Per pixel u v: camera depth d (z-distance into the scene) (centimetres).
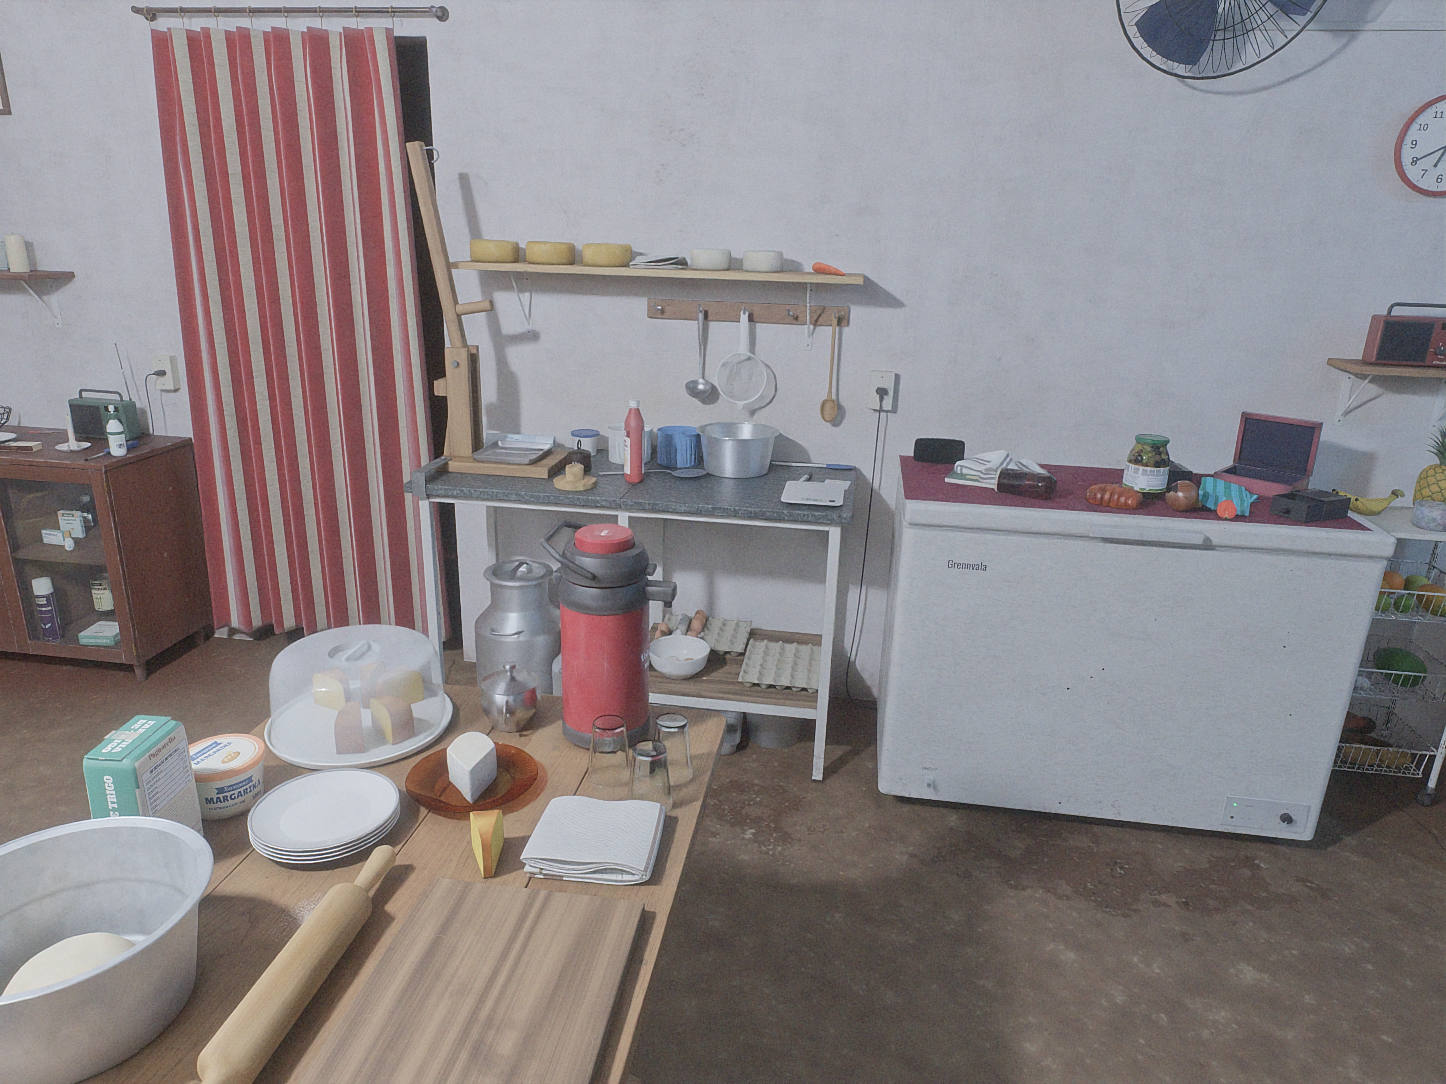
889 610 283.9
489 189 302.5
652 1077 185.4
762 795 278.5
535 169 298.4
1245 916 234.6
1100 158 273.3
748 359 302.8
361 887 111.6
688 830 132.0
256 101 298.0
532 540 338.0
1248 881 247.5
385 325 317.5
